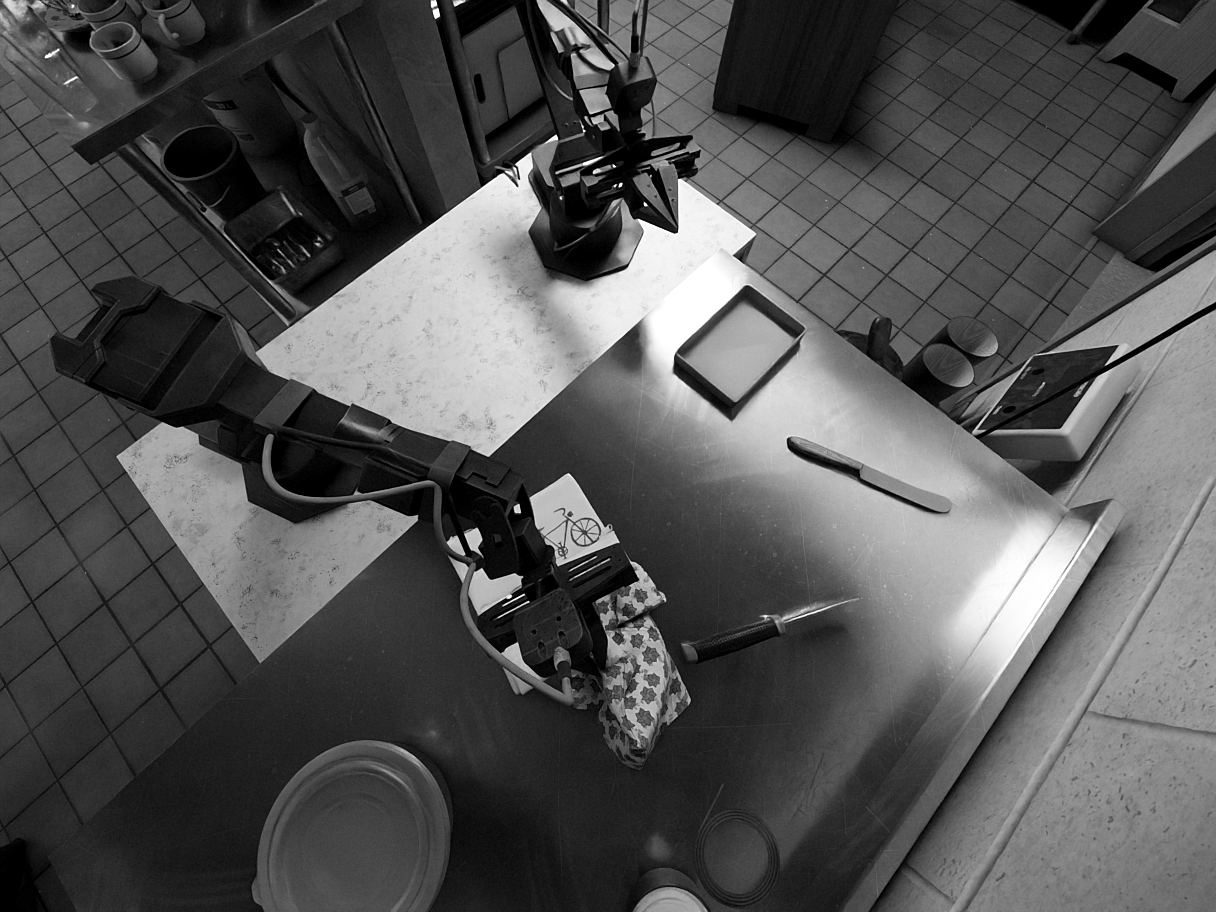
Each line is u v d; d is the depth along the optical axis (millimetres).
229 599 741
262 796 528
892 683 562
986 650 552
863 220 1879
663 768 536
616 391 682
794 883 501
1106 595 528
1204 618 418
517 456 652
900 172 1957
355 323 896
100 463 1577
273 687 563
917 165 1969
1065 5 2304
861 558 607
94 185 1960
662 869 488
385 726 550
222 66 950
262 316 1752
